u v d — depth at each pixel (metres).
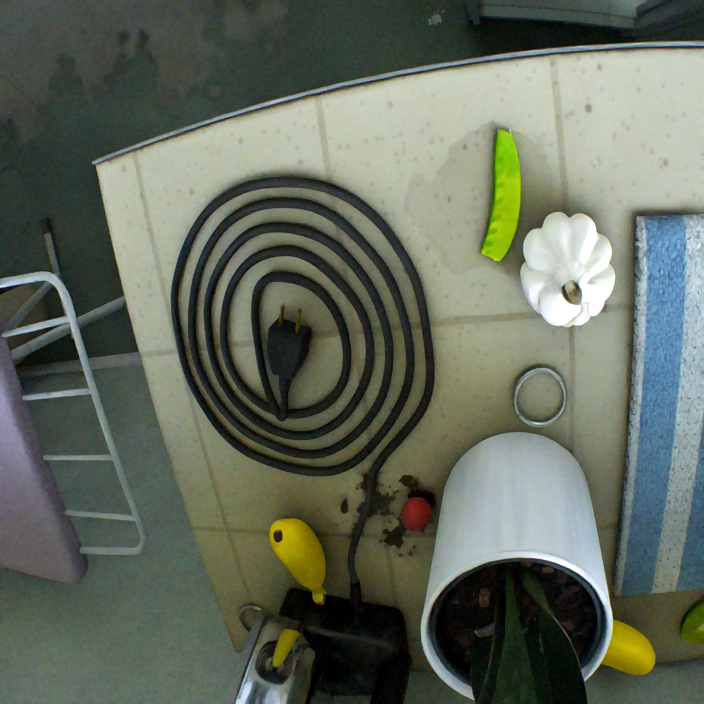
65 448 1.105
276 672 0.400
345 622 0.448
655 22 0.725
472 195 0.329
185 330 0.416
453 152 0.322
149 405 1.220
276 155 0.349
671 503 0.355
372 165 0.337
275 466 0.433
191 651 0.577
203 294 0.400
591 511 0.336
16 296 1.486
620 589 0.392
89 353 1.611
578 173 0.307
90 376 0.499
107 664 0.568
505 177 0.316
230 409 0.431
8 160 1.438
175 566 0.715
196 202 0.375
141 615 0.637
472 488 0.343
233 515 0.472
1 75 1.339
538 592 0.272
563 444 0.372
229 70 1.198
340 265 0.366
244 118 0.345
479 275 0.346
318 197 0.353
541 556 0.271
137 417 1.175
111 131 1.324
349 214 0.352
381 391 0.386
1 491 0.586
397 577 0.452
